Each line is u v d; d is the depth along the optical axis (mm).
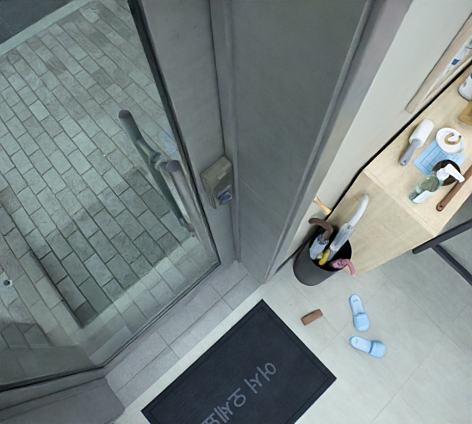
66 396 1270
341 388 1684
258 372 1712
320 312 1816
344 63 320
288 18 335
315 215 1207
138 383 1694
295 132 487
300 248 1846
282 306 1834
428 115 1199
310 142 474
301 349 1751
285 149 550
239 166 792
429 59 625
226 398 1667
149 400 1665
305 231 1392
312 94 395
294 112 453
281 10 334
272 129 537
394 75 511
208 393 1676
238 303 1840
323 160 535
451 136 1098
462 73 1275
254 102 521
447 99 1227
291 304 1837
